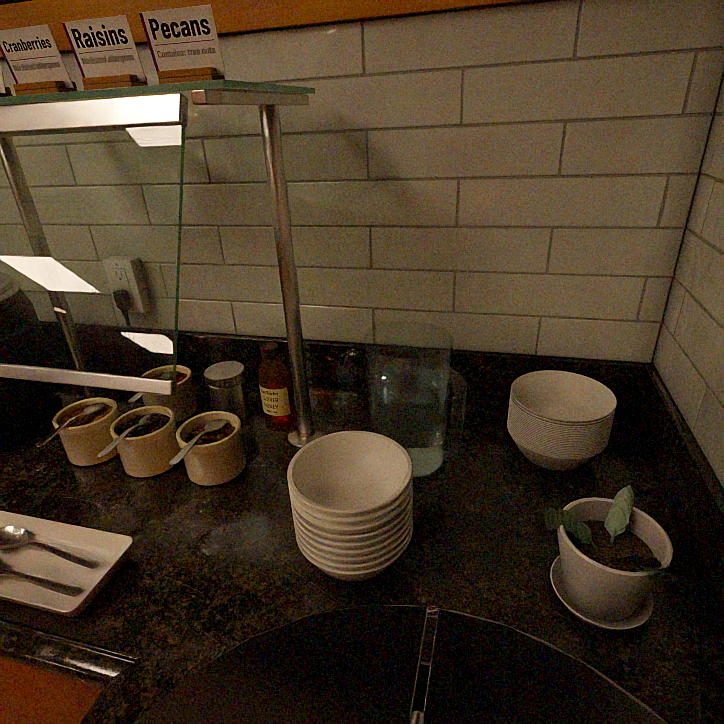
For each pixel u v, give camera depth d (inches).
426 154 31.34
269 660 9.59
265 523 27.42
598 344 33.91
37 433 36.77
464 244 33.26
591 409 30.62
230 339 41.41
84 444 31.98
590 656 19.95
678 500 26.04
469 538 25.74
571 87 27.75
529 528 26.15
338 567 21.62
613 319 32.96
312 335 39.71
